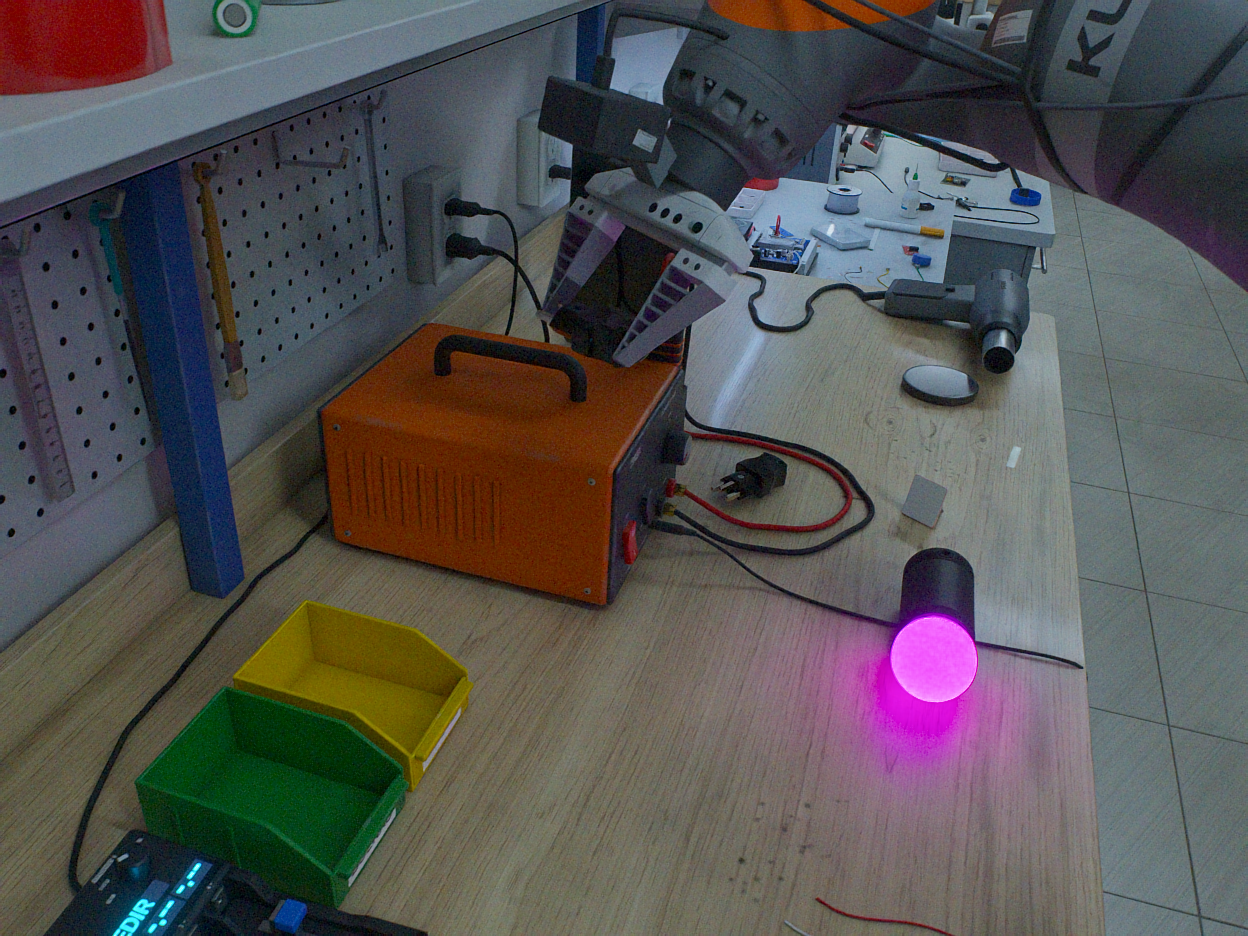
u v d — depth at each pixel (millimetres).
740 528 949
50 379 675
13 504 666
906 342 1321
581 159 1158
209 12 506
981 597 877
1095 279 4191
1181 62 477
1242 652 2235
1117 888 1703
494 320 1320
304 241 923
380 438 818
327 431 831
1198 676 2162
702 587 872
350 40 468
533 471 787
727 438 1081
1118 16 488
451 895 609
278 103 428
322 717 647
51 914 583
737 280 1477
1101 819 1827
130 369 745
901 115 687
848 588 880
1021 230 2074
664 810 671
